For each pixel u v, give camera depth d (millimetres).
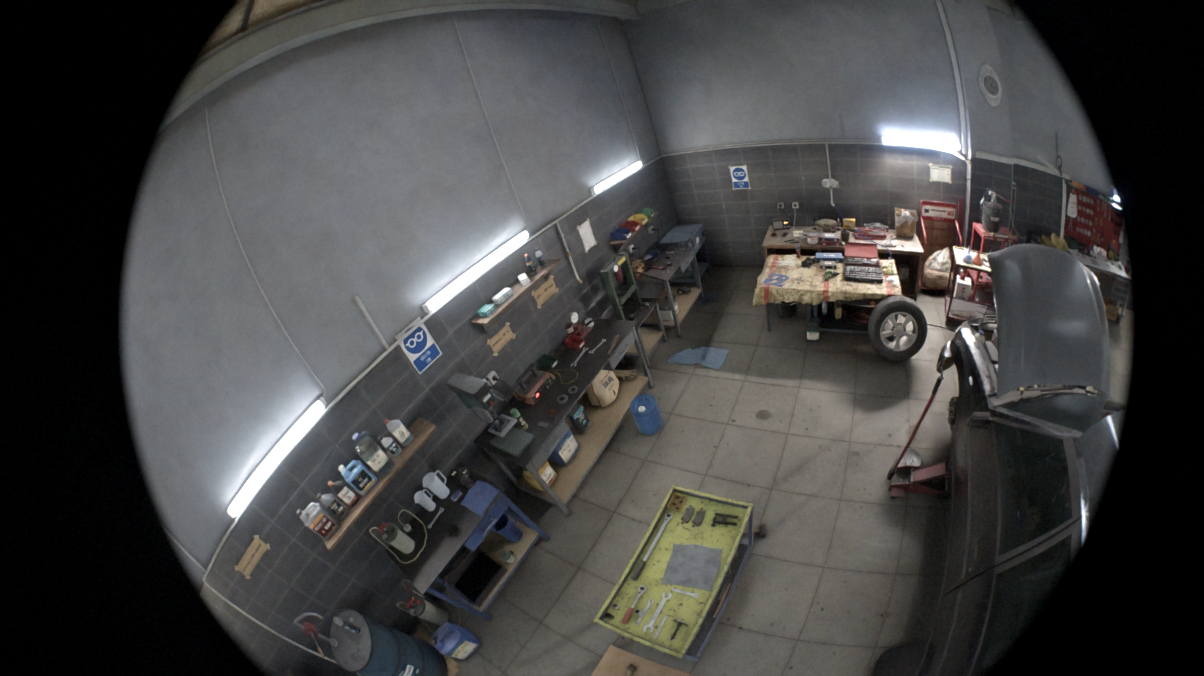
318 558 1502
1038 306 1221
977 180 2830
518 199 3093
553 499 2816
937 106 2733
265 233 1332
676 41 3952
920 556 1640
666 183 5431
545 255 3442
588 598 2265
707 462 3093
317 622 1266
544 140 3257
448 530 2116
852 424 2879
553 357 3431
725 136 4591
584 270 3957
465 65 2332
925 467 2041
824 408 3144
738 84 4013
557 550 2693
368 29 1499
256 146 1122
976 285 3146
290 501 1428
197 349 941
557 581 2436
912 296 3859
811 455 2793
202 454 881
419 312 2393
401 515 2198
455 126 2412
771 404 3407
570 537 2782
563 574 2485
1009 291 1440
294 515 1429
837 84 3357
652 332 4653
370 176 1913
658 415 3476
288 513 1391
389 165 2019
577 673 1711
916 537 1782
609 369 3407
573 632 2024
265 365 1397
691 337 4646
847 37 2858
